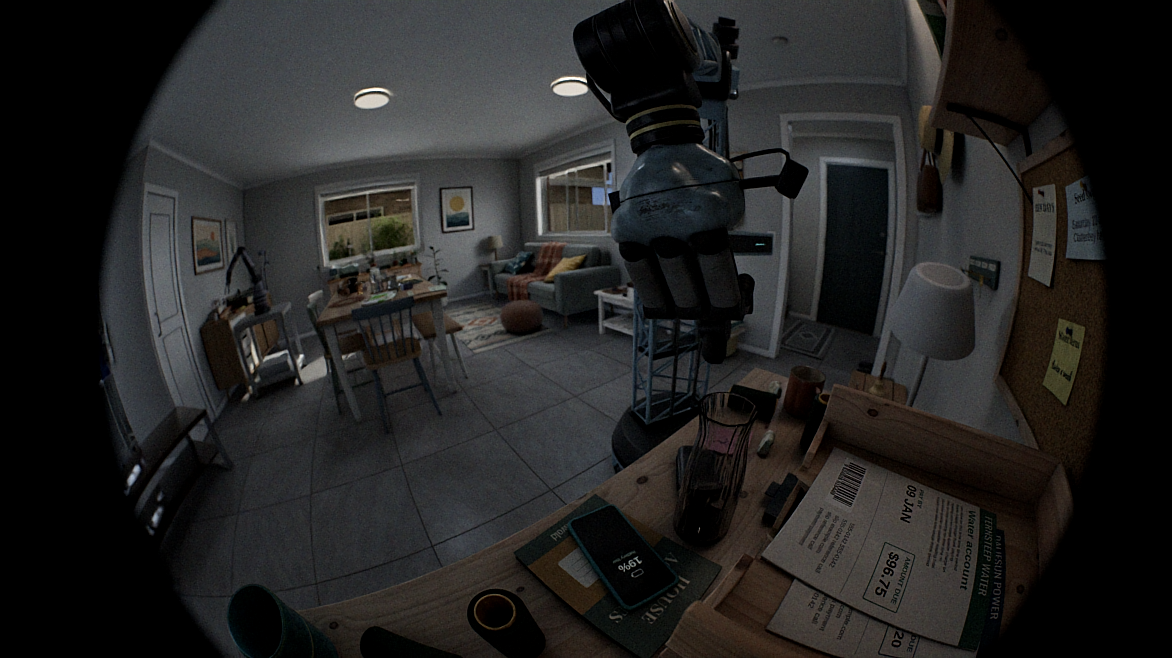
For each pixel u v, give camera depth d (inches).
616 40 6.48
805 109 68.60
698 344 49.48
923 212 37.18
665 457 20.11
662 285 9.75
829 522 6.04
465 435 65.08
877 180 95.67
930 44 12.68
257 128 43.25
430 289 77.91
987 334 12.56
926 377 30.92
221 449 30.94
